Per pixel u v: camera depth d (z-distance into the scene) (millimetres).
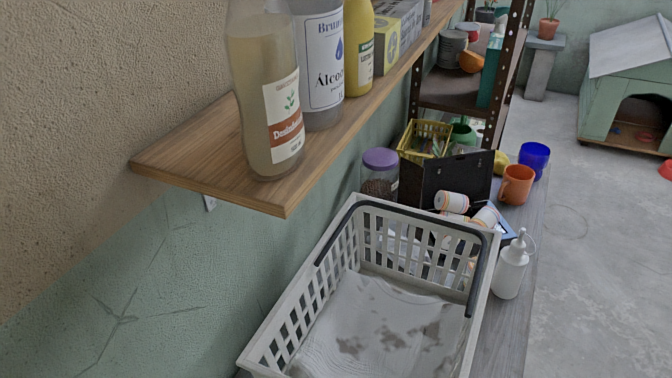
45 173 403
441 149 1418
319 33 456
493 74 1382
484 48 1882
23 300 413
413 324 898
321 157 486
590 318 1862
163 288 595
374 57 642
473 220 1042
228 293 756
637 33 2850
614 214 2381
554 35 3273
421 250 939
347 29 541
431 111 2047
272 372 627
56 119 400
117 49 440
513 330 906
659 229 2287
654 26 2824
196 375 726
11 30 348
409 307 934
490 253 805
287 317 743
